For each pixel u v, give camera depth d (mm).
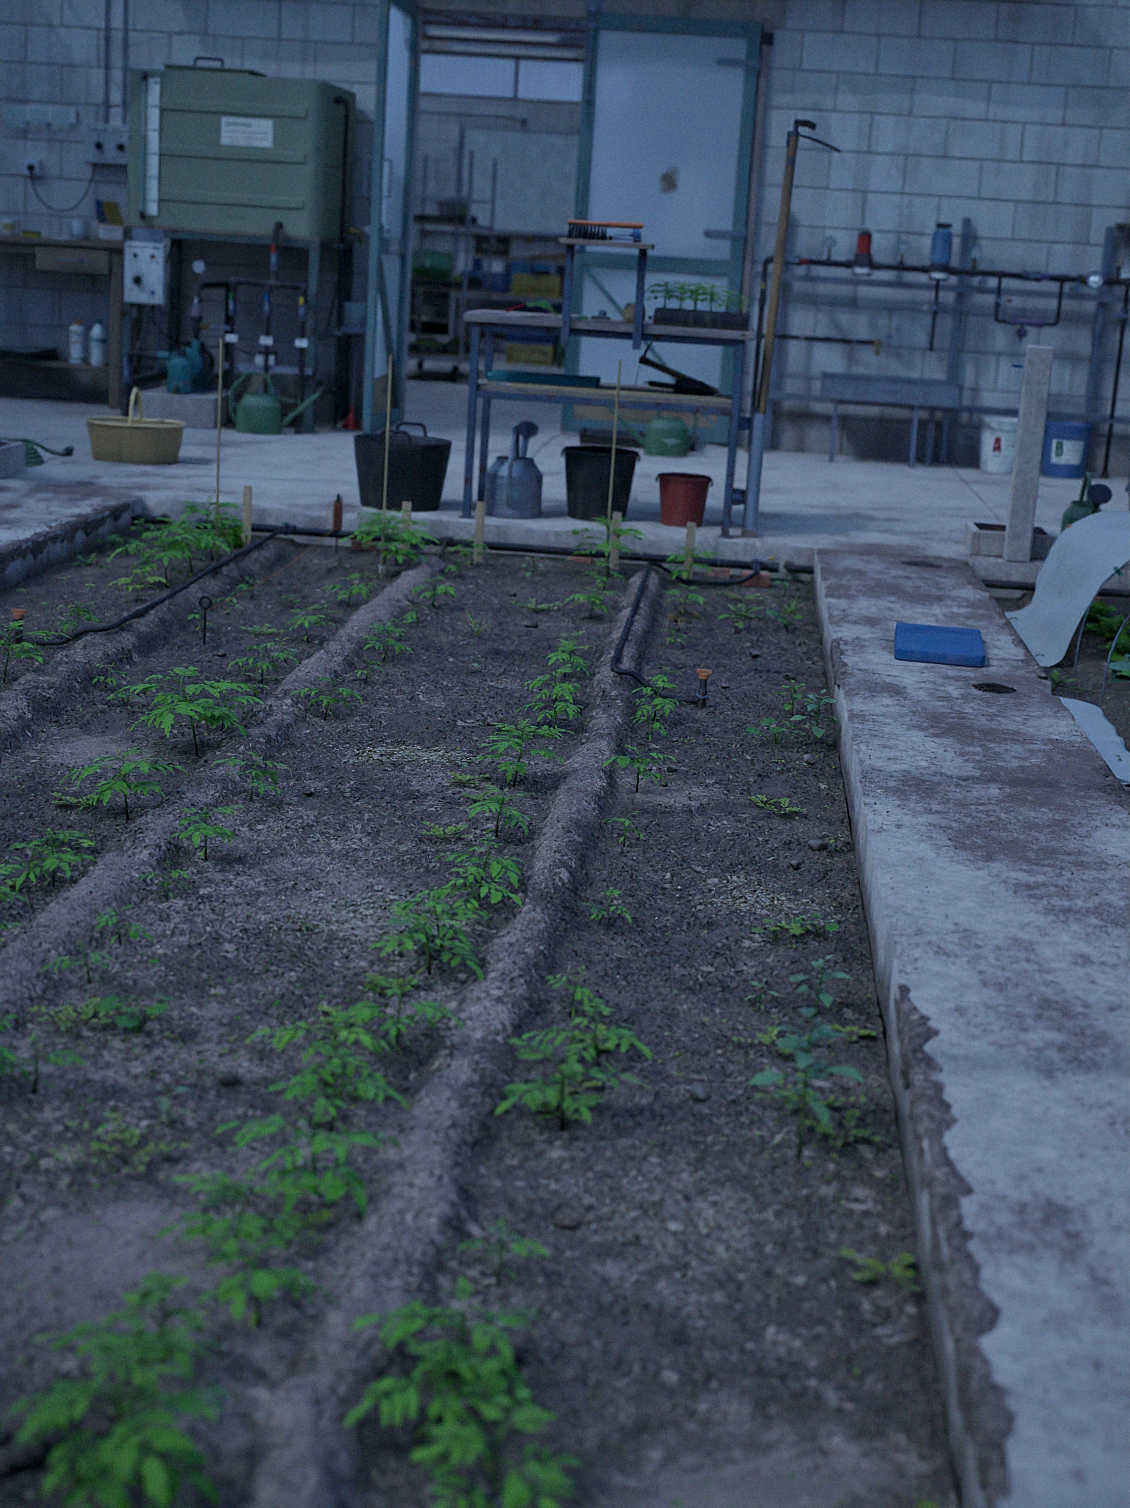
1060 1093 2715
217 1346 2183
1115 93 10929
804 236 11233
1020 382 11304
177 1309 2118
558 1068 2824
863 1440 2110
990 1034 2909
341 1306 2227
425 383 14855
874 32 10967
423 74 21996
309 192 10471
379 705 5168
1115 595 7568
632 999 3309
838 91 11049
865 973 3502
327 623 6280
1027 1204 2385
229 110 10405
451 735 4905
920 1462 2086
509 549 7728
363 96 11272
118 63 11348
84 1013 3034
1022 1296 2169
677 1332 2290
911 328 11291
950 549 7896
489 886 3556
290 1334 2221
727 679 5830
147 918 3483
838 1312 2358
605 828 4218
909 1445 2113
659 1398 2166
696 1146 2789
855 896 3903
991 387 11325
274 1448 1955
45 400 11605
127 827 3972
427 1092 2810
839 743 5099
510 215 17547
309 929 3476
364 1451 2009
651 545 7766
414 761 4629
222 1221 2327
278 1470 1912
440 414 12369
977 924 3394
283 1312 2256
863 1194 2664
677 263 11277
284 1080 2885
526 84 21911
